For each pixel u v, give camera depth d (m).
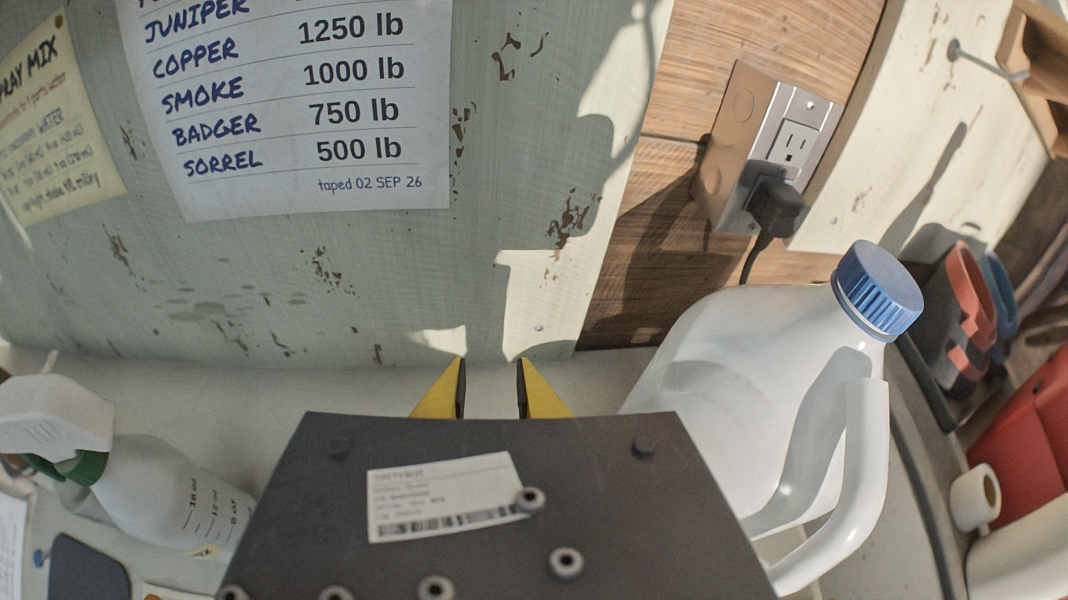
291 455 0.079
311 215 0.222
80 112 0.113
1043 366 0.195
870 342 0.307
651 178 0.256
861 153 0.218
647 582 0.057
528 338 0.351
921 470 0.206
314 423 0.091
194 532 0.156
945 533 0.160
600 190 0.237
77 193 0.151
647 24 0.157
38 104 0.088
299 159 0.190
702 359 0.170
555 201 0.240
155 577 0.174
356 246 0.247
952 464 0.205
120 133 0.138
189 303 0.261
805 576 0.106
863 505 0.092
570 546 0.065
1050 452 0.097
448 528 0.067
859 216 0.271
